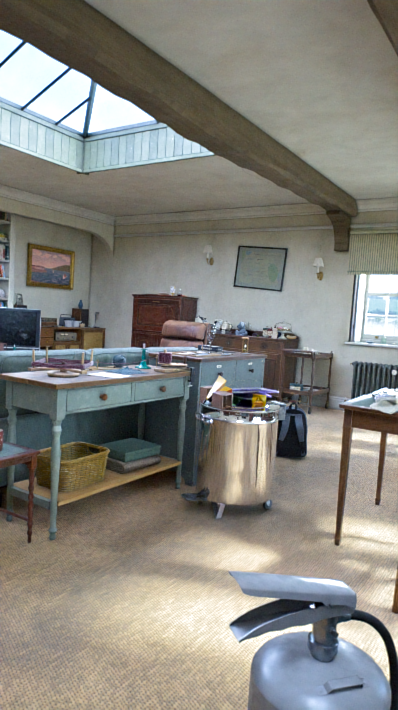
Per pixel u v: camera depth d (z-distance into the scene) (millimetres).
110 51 2860
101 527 2657
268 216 7332
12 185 6965
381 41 2881
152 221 8465
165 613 1927
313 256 7001
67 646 1700
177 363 3242
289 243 7185
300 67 3241
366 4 2556
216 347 3903
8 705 1429
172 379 3136
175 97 3363
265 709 709
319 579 758
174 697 1503
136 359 3579
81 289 9166
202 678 1590
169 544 2511
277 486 3503
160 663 1647
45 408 2448
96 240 9198
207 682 1574
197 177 5986
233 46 3041
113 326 9047
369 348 6634
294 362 7112
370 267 6528
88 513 2829
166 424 3495
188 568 2284
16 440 2810
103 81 3074
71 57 2802
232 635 1818
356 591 2175
